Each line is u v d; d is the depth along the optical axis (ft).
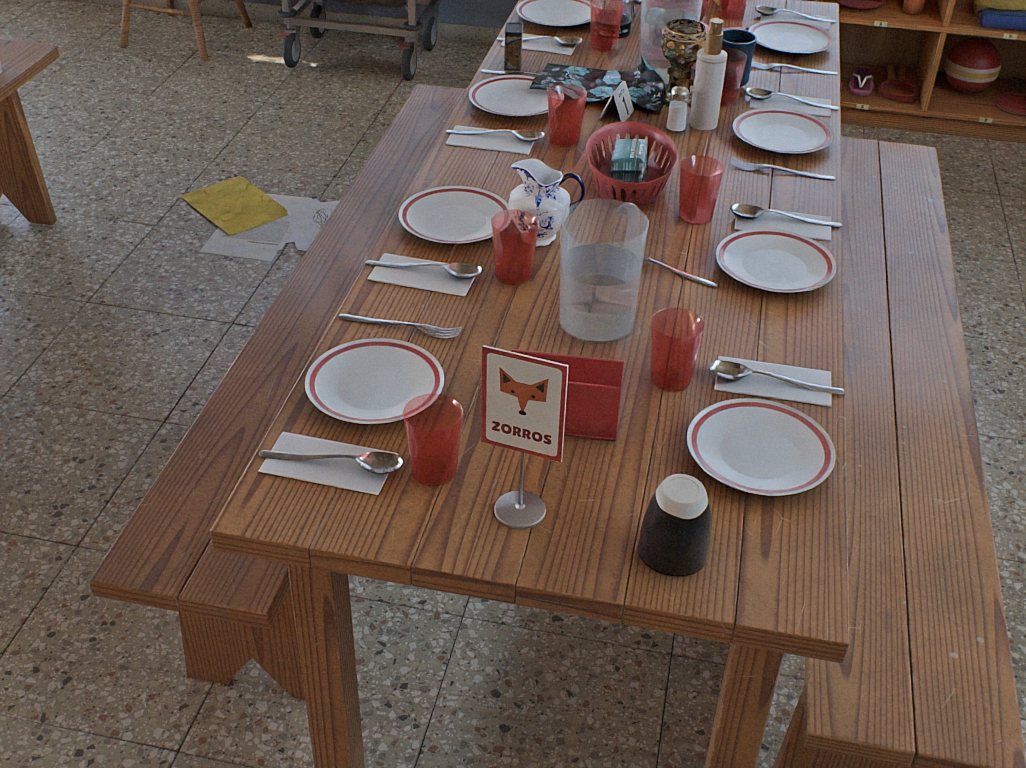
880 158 9.339
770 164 7.173
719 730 5.177
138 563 5.776
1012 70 13.469
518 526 4.680
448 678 7.089
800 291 5.962
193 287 10.328
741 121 7.512
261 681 7.041
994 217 11.607
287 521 4.691
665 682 7.098
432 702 6.948
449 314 5.846
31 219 11.103
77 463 8.511
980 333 10.042
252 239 10.965
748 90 7.913
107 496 8.250
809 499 4.857
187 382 9.278
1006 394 9.387
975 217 11.599
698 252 6.356
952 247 11.143
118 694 6.945
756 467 4.976
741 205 6.677
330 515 4.722
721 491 4.883
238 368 7.019
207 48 14.451
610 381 5.151
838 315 5.914
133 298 10.175
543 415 4.405
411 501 4.796
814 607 4.398
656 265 6.244
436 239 6.296
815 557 4.599
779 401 5.360
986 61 12.788
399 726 6.812
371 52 14.470
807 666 5.398
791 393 5.393
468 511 4.757
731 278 6.160
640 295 6.016
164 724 6.789
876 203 8.763
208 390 9.207
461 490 4.853
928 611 5.645
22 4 15.453
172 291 10.272
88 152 12.259
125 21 14.237
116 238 10.939
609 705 6.959
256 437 6.532
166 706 6.886
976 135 12.959
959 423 6.763
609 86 8.005
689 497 4.367
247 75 13.857
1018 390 9.431
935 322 7.558
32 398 9.084
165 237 10.972
